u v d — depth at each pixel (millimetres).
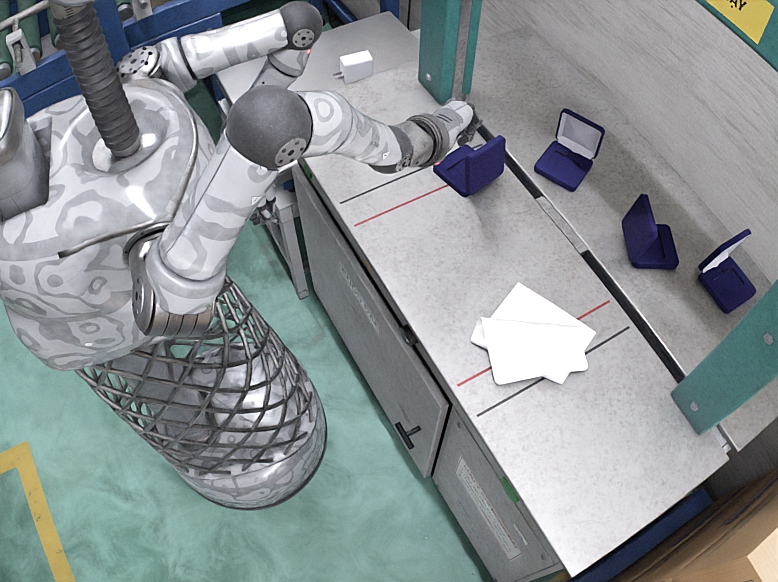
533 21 1352
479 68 1175
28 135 623
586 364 862
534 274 947
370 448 1574
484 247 970
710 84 975
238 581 1401
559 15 1259
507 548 1057
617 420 833
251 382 1465
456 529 1473
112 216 626
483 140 1079
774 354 616
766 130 904
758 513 807
